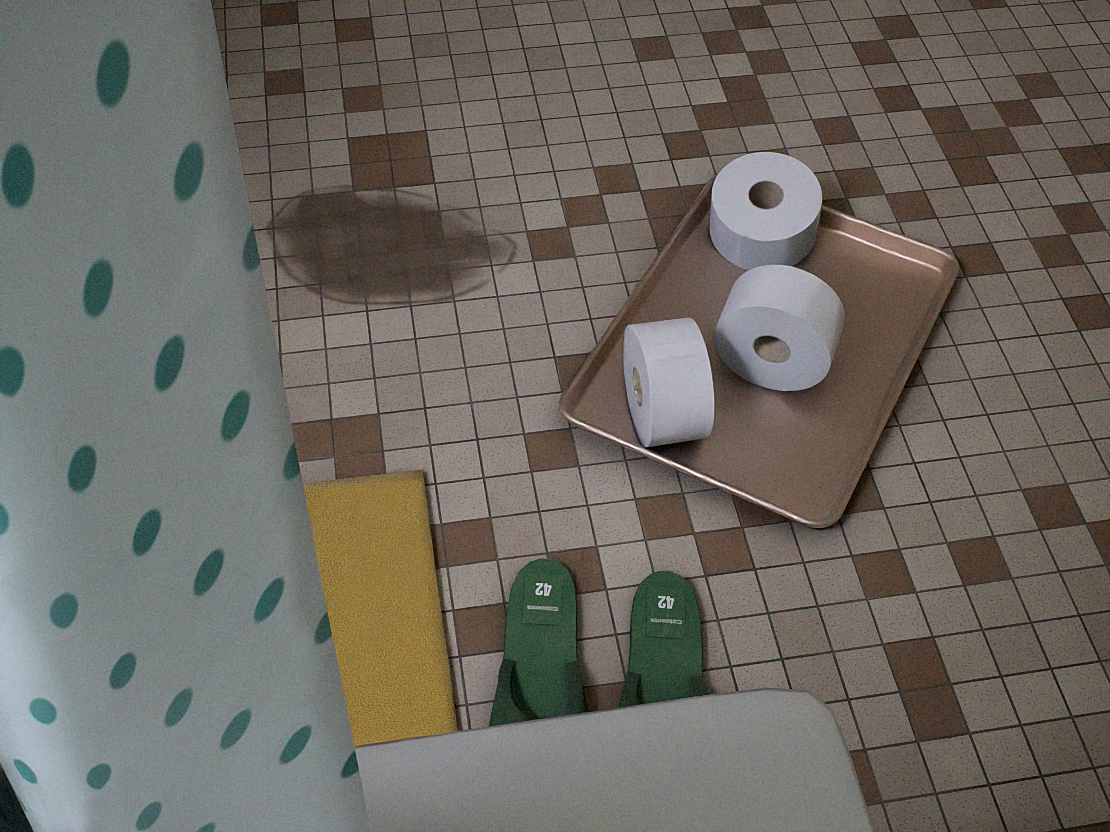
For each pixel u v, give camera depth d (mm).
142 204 184
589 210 1703
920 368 1553
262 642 268
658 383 1377
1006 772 1250
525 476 1448
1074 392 1534
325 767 313
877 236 1663
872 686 1302
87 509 192
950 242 1680
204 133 201
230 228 215
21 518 181
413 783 651
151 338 196
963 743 1267
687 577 1374
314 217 1685
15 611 194
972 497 1442
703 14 1961
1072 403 1524
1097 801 1234
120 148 175
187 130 195
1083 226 1702
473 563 1381
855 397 1522
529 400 1513
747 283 1472
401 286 1615
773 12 1967
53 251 164
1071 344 1579
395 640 1314
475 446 1472
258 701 275
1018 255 1668
